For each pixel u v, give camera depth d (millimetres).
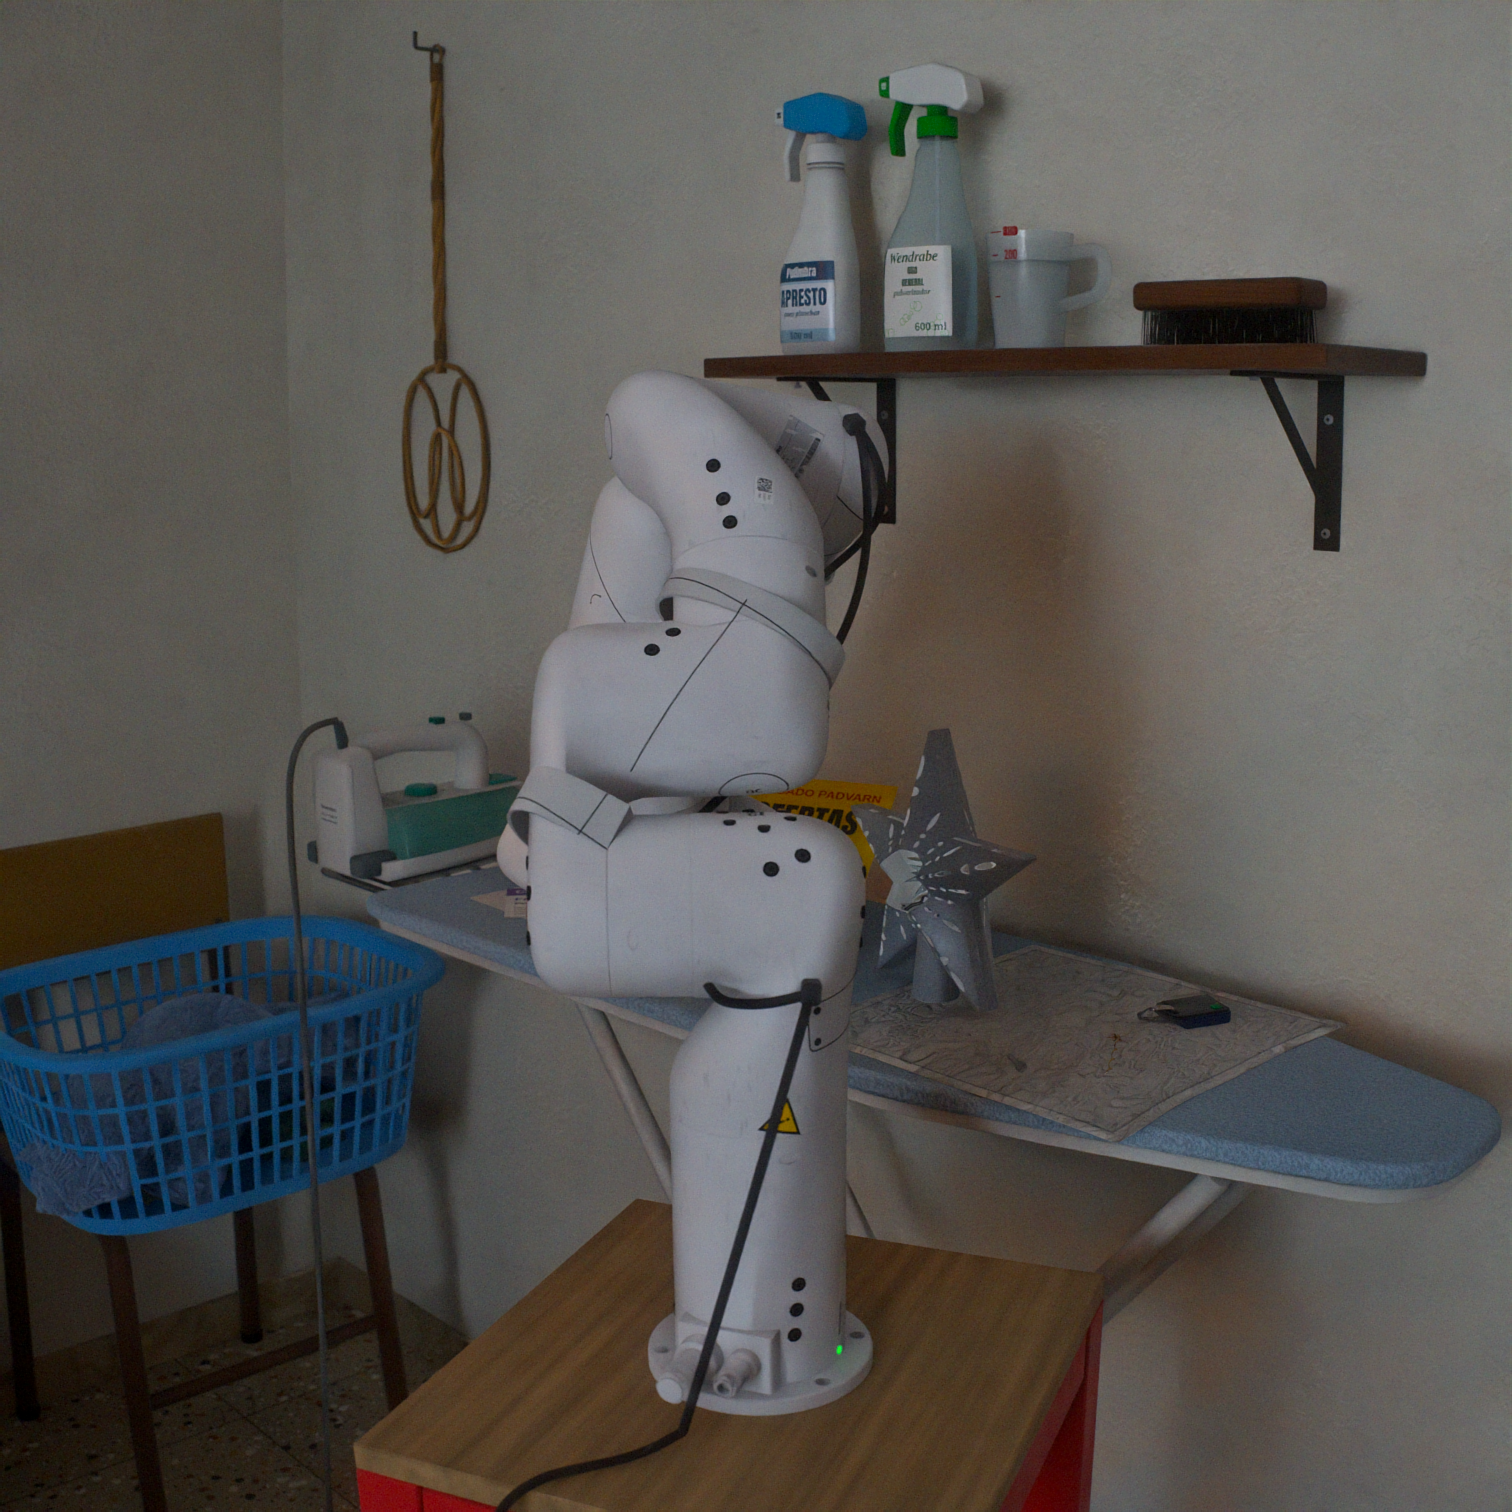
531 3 1959
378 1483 885
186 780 2402
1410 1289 1386
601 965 890
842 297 1565
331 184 2299
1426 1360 1381
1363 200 1297
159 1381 2404
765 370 1548
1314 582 1375
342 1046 2019
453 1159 2390
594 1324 1019
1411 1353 1390
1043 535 1558
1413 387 1292
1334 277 1324
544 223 1991
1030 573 1574
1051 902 1605
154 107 2231
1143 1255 1214
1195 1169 1125
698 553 964
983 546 1607
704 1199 922
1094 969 1455
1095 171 1465
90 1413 2308
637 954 887
